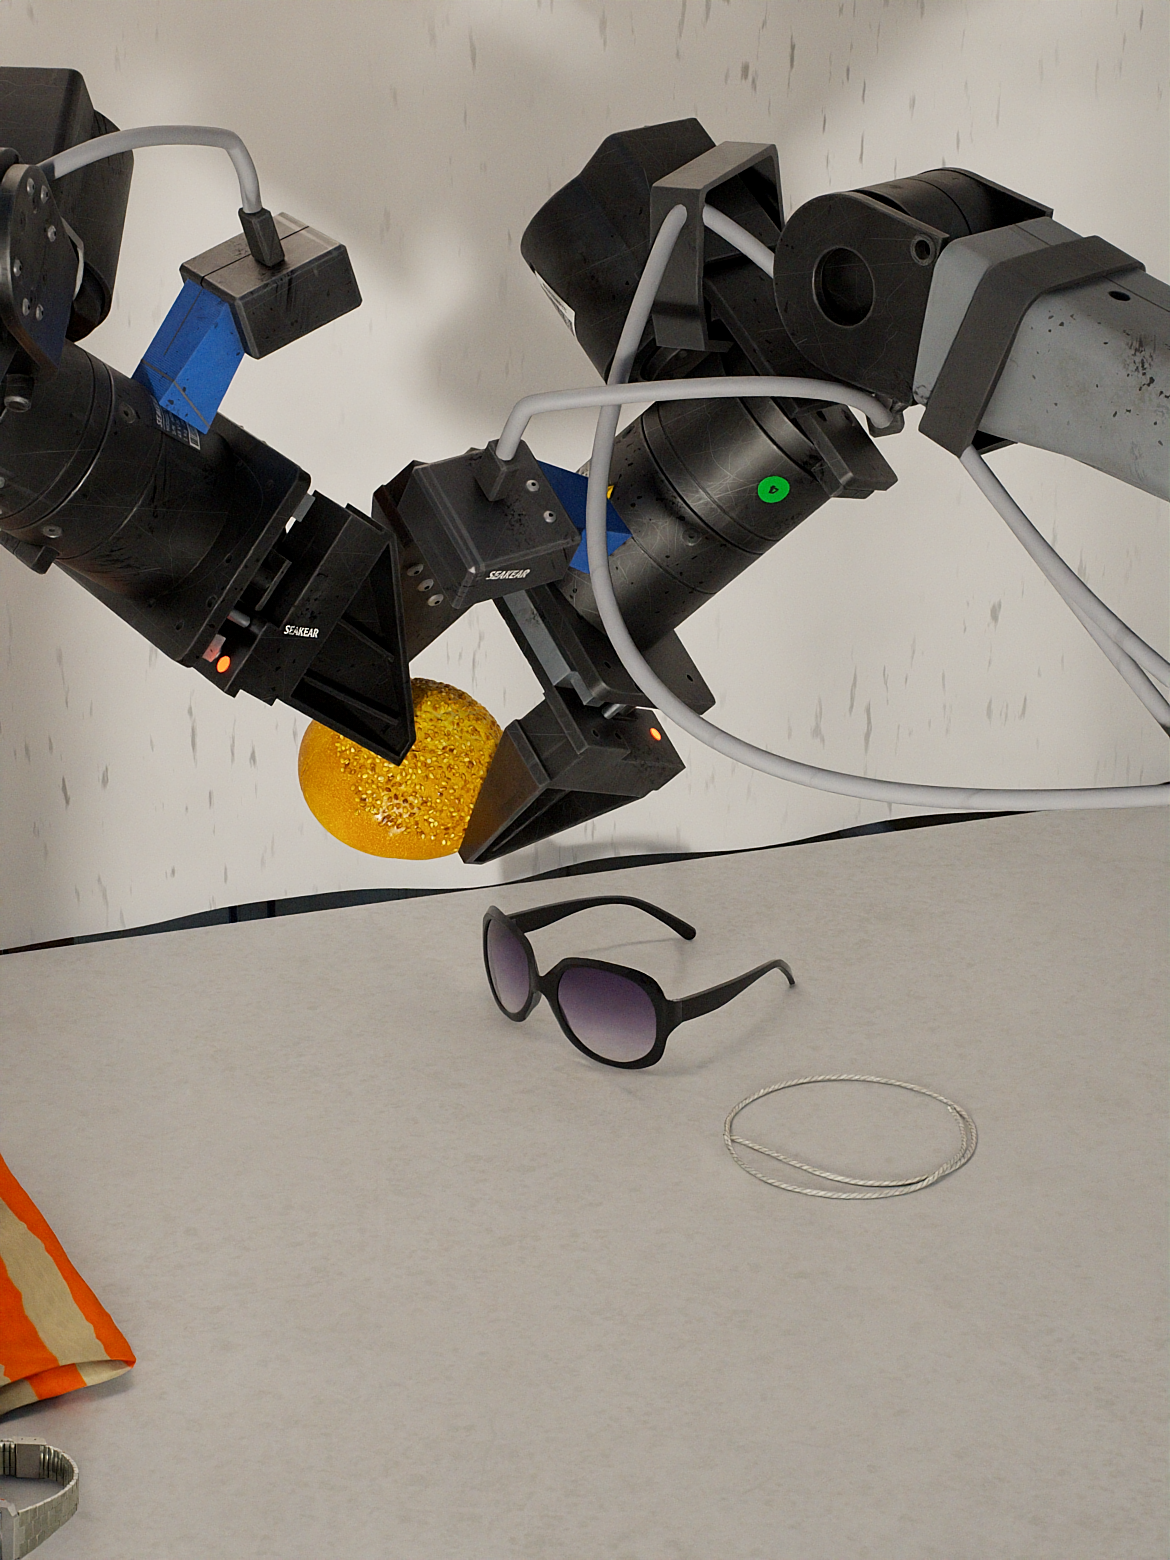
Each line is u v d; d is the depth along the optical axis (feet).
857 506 6.004
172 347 3.362
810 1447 4.321
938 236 3.110
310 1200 4.920
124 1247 4.789
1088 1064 5.350
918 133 5.780
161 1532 4.137
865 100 5.707
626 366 3.245
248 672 3.351
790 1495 4.220
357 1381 4.462
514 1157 5.048
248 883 5.906
